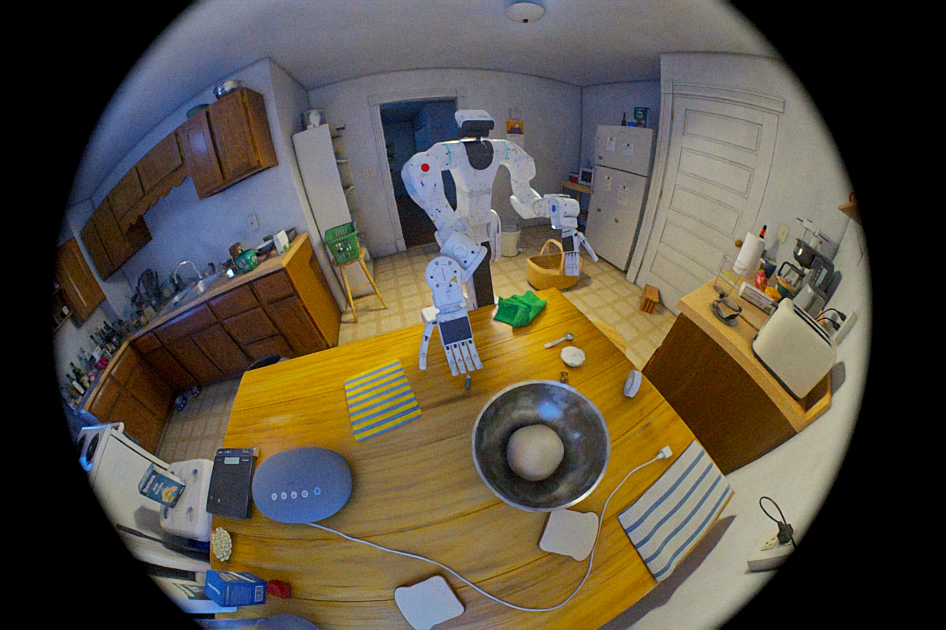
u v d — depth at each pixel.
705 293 0.601
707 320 0.499
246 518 0.267
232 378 1.549
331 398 0.591
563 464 0.407
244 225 1.360
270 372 0.668
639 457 0.380
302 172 1.484
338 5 0.462
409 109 4.017
